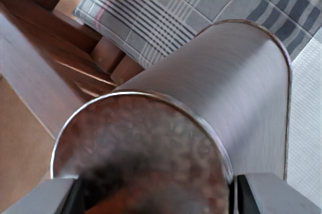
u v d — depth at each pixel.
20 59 0.816
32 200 0.138
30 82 0.797
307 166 0.437
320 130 0.439
